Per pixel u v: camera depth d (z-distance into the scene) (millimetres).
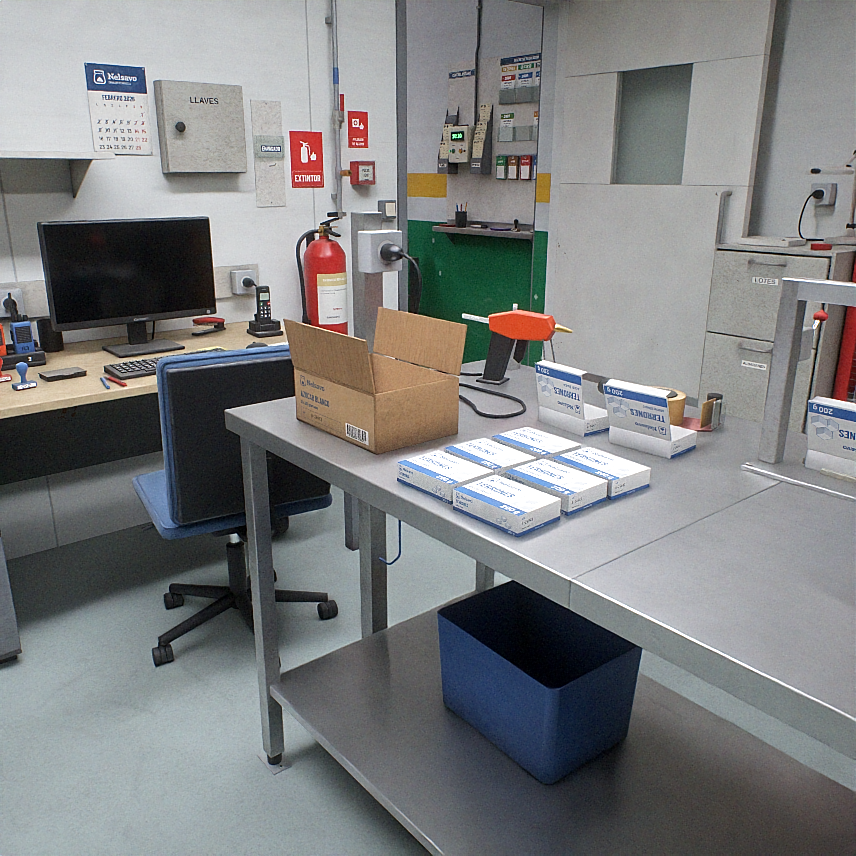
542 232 4308
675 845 1342
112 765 1832
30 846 1611
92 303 2501
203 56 2812
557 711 1409
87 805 1716
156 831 1648
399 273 3573
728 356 3107
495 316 1740
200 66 2814
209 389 1858
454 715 1663
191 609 2487
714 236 3480
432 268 5307
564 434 1437
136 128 2723
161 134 2754
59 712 2012
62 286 2433
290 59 3018
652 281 3769
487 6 4492
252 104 2963
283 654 2255
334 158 3239
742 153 3311
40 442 2718
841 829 1375
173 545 2914
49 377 2228
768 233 3498
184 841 1624
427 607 2499
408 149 5260
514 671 1460
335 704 1697
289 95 3051
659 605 869
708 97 3378
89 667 2195
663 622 836
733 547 1004
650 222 3715
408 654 1873
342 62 3158
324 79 3127
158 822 1671
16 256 2589
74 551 2867
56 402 2057
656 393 1276
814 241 3190
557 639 1727
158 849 1604
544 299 4390
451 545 1089
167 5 2696
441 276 5252
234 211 3023
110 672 2173
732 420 1520
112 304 2541
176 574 2704
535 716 1440
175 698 2066
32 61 2486
